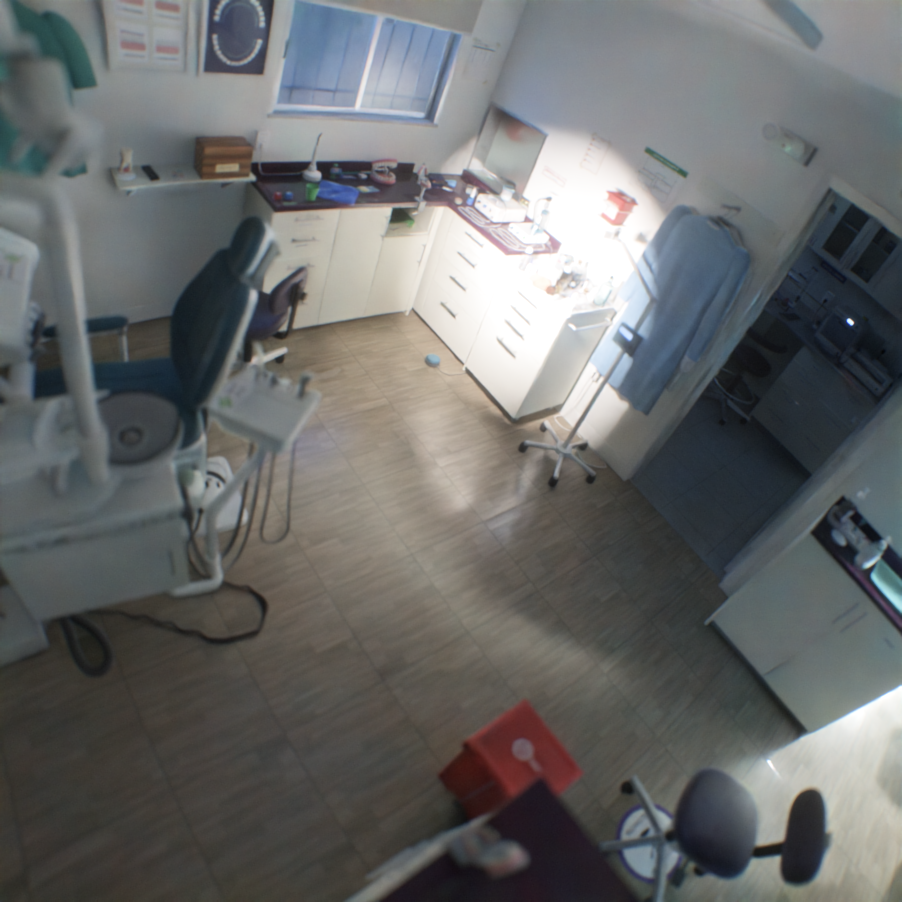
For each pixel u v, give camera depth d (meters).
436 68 3.120
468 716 2.200
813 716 2.503
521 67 3.178
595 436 3.609
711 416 4.459
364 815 1.806
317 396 1.769
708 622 2.917
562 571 2.877
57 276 0.927
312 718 1.989
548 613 2.674
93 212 2.433
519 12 3.013
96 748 1.626
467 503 2.979
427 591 2.544
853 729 2.737
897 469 2.254
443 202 3.330
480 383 3.709
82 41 1.863
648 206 2.877
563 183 3.241
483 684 2.319
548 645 2.552
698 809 1.707
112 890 1.392
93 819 1.488
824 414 4.063
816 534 2.306
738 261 2.429
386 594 2.464
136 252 2.756
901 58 1.260
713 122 2.447
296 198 2.788
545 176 3.323
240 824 1.643
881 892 2.130
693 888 1.929
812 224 2.313
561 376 3.392
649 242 2.764
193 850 1.536
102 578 1.527
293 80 2.646
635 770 2.239
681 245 2.618
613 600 2.853
